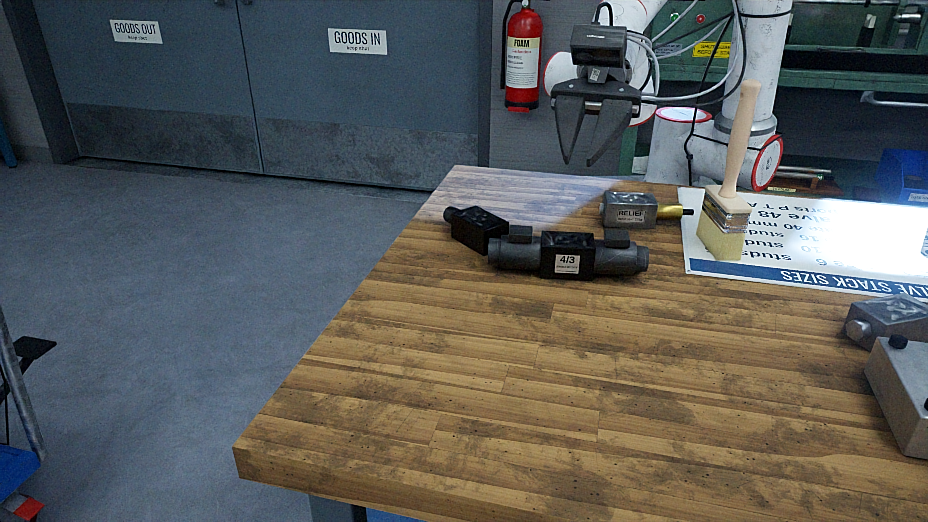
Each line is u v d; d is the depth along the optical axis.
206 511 1.527
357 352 0.673
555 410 0.593
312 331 2.194
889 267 0.829
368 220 3.003
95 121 3.655
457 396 0.611
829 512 0.490
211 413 1.830
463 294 0.777
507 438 0.561
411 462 0.537
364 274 2.546
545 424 0.576
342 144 3.299
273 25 3.094
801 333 0.701
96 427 1.781
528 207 1.011
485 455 0.543
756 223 0.950
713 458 0.539
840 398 0.606
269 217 3.038
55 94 3.604
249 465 0.559
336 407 0.597
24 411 1.384
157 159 3.665
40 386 1.939
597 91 0.834
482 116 2.897
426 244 0.897
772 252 0.867
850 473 0.524
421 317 0.732
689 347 0.679
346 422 0.580
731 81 1.188
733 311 0.741
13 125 3.665
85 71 3.513
